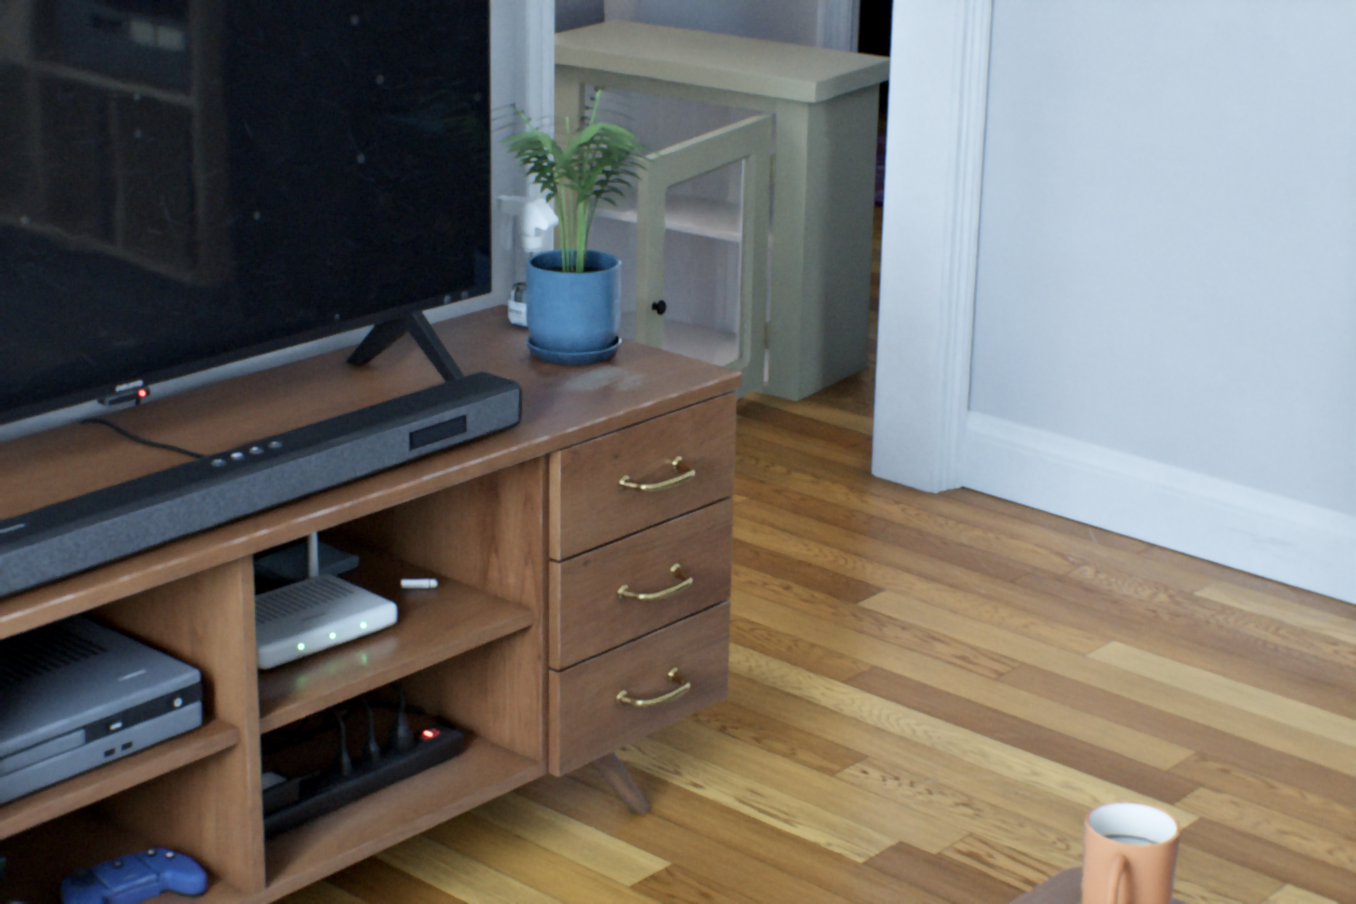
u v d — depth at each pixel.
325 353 3.279
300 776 3.058
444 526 3.174
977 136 4.383
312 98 2.936
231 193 2.880
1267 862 3.307
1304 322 4.079
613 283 3.240
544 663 3.120
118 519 2.576
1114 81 4.208
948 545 4.330
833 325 5.098
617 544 3.139
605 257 3.300
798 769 3.531
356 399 3.108
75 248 2.738
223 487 2.673
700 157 4.671
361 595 3.045
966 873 3.264
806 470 4.666
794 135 4.877
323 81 2.943
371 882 3.212
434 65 3.067
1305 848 3.345
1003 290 4.456
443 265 3.157
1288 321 4.098
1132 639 3.973
